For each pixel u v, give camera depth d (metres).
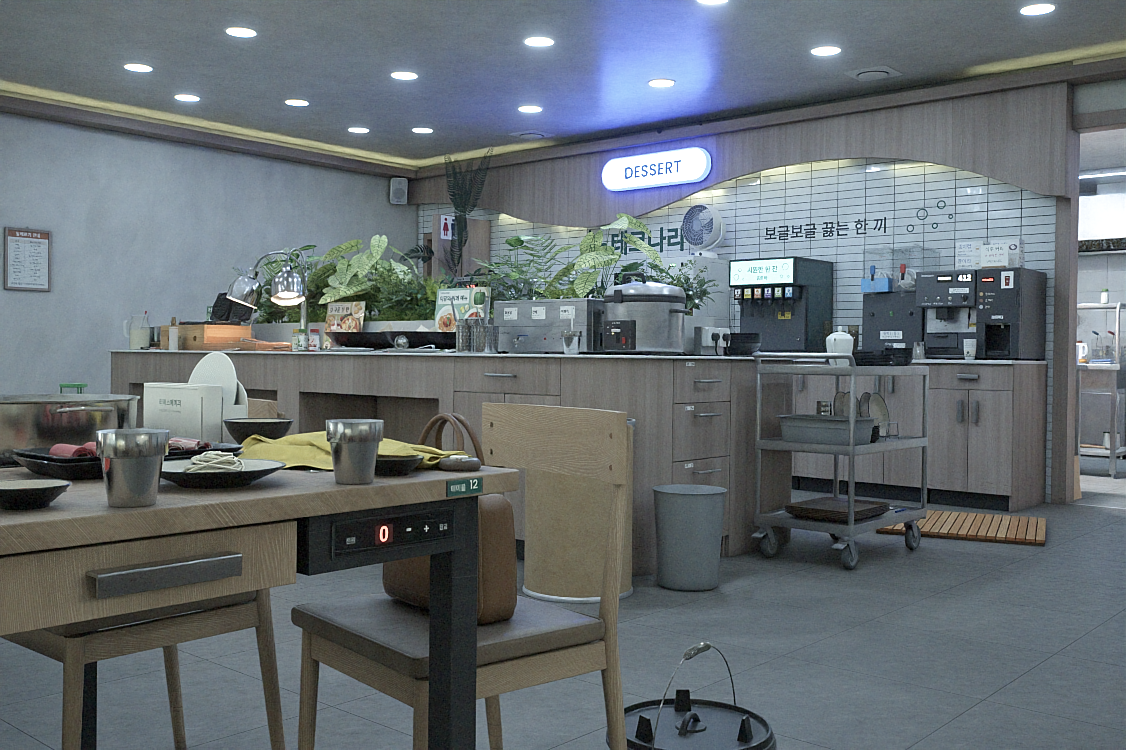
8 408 1.504
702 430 4.610
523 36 6.307
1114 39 6.227
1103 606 3.910
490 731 2.151
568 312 4.764
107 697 2.748
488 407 2.133
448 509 1.428
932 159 7.117
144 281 8.593
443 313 5.898
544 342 4.861
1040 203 6.798
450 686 1.479
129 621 1.871
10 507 1.079
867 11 5.780
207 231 9.003
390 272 6.370
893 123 7.296
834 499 5.099
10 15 6.027
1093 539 5.389
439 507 1.421
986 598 4.018
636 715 2.172
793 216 7.958
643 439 4.355
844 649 3.287
